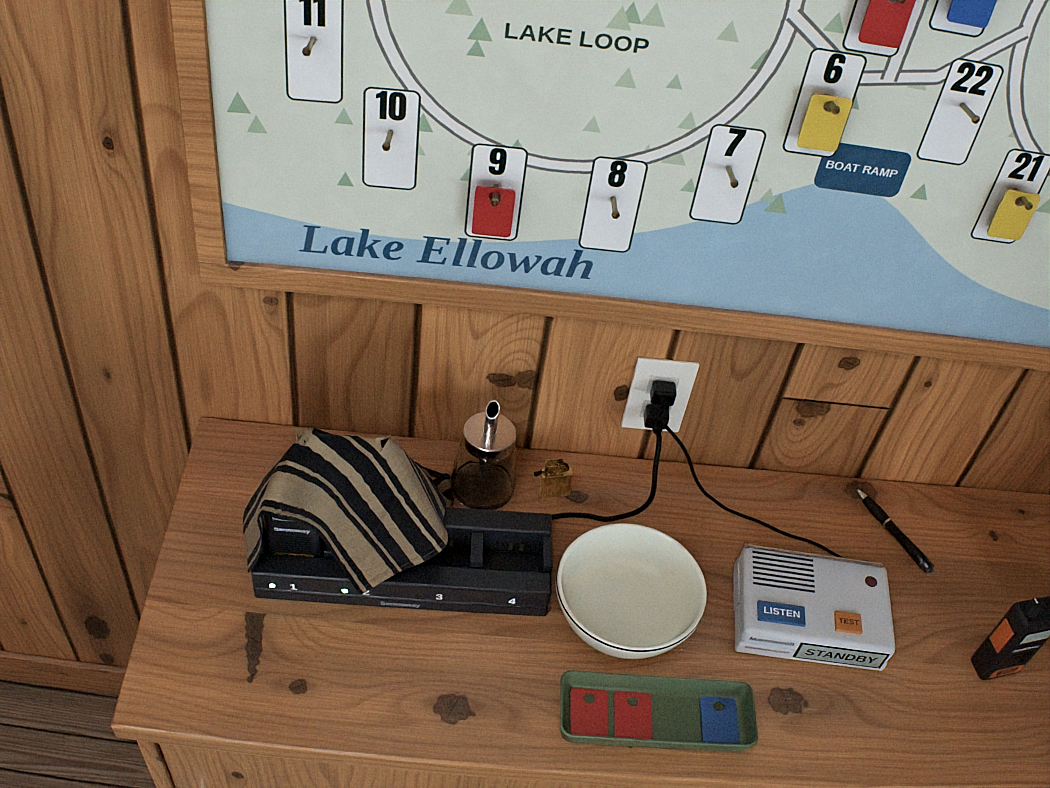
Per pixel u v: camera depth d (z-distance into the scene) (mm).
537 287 1109
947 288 1082
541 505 1248
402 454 1037
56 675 1784
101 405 1289
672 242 1059
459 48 914
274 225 1063
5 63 946
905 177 987
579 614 1134
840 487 1310
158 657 1062
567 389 1236
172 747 1084
